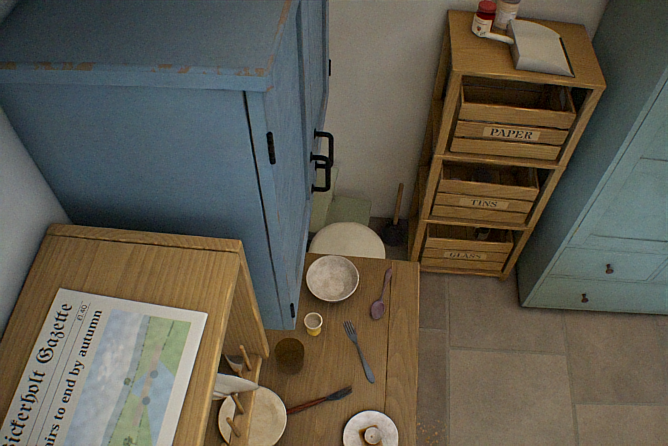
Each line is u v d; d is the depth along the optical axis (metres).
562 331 2.563
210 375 0.595
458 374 2.438
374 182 2.703
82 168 0.673
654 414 2.313
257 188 0.679
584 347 2.514
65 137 0.625
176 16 0.562
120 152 0.641
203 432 0.564
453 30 1.788
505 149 1.958
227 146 0.618
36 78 0.531
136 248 0.689
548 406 2.347
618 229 1.995
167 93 0.556
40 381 0.574
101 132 0.613
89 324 0.618
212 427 1.399
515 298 2.668
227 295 0.654
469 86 2.103
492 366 2.460
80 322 0.619
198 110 0.573
